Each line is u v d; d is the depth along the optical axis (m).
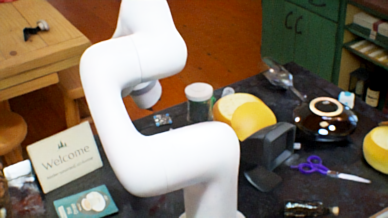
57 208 0.935
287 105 1.215
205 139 0.651
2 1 2.468
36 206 0.948
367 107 1.189
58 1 4.620
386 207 0.897
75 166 1.014
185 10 4.228
